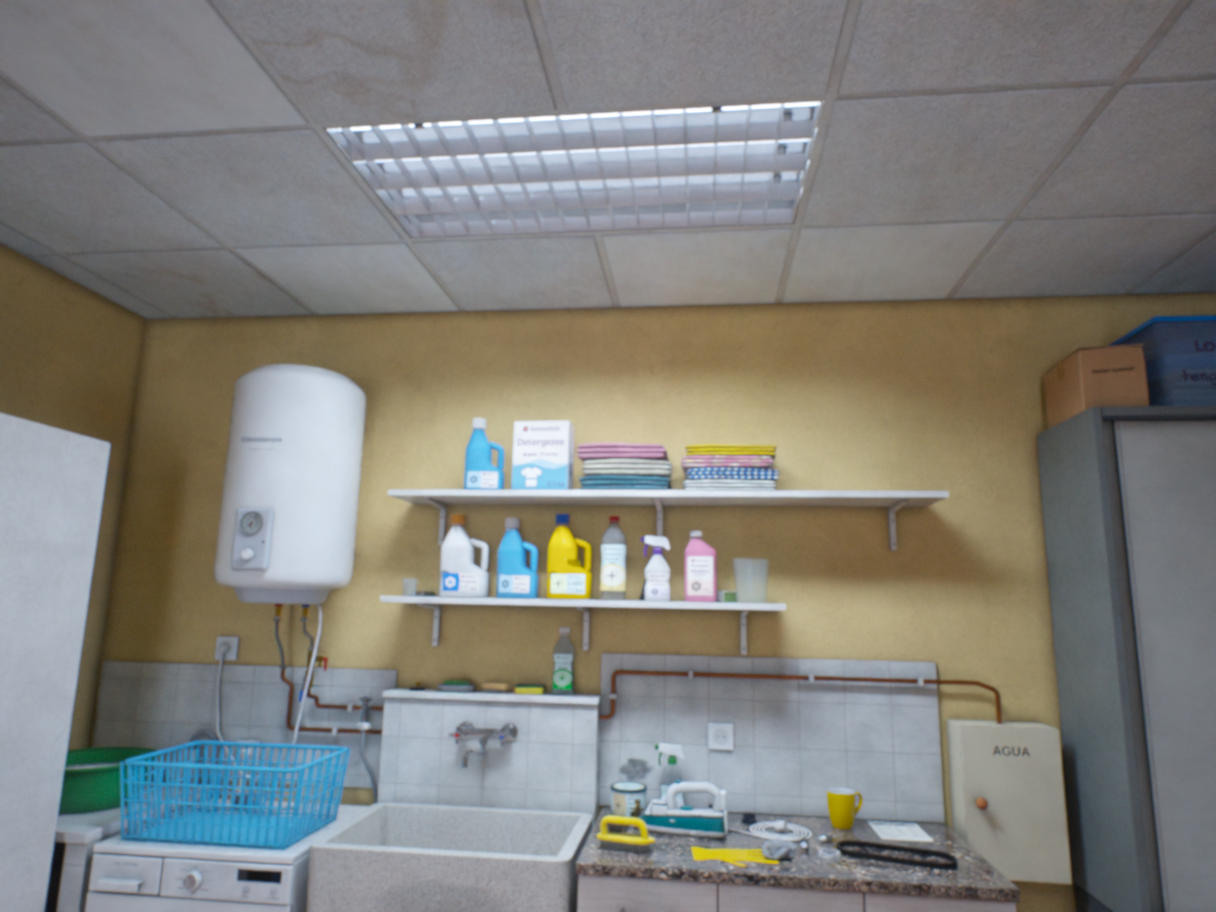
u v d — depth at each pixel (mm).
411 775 2629
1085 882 2338
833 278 2651
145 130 1886
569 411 2908
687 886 2023
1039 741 2386
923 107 1741
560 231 2373
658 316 2937
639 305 2925
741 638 2660
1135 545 2232
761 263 2546
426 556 2869
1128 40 1525
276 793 2771
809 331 2858
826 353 2835
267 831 2201
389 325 3061
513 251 2496
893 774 2538
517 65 1631
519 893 2051
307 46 1588
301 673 2831
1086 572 2328
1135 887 2069
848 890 1960
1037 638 2573
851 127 1818
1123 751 2126
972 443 2715
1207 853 2069
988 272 2579
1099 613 2253
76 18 1524
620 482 2590
